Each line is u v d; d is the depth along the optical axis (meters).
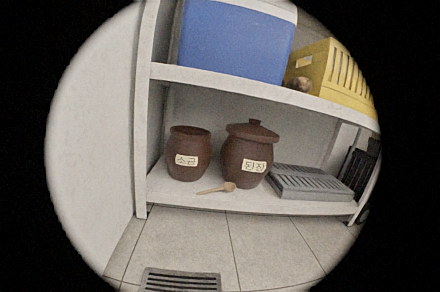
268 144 0.515
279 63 0.410
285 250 0.466
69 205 0.203
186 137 0.481
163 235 0.455
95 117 0.253
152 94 0.550
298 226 0.586
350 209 0.565
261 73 0.419
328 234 0.552
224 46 0.388
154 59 0.498
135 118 0.382
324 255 0.448
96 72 0.229
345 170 0.801
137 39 0.345
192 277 0.346
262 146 0.505
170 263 0.373
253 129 0.504
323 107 0.405
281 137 0.828
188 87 0.682
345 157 0.846
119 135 0.355
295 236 0.531
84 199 0.244
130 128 0.411
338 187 0.612
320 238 0.529
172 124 0.767
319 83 0.421
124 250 0.377
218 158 0.849
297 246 0.486
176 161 0.493
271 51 0.397
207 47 0.387
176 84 0.674
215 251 0.434
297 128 0.815
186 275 0.347
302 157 0.880
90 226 0.263
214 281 0.343
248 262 0.412
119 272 0.314
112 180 0.346
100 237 0.301
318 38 0.650
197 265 0.382
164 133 0.757
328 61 0.384
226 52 0.394
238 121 0.782
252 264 0.407
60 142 0.178
